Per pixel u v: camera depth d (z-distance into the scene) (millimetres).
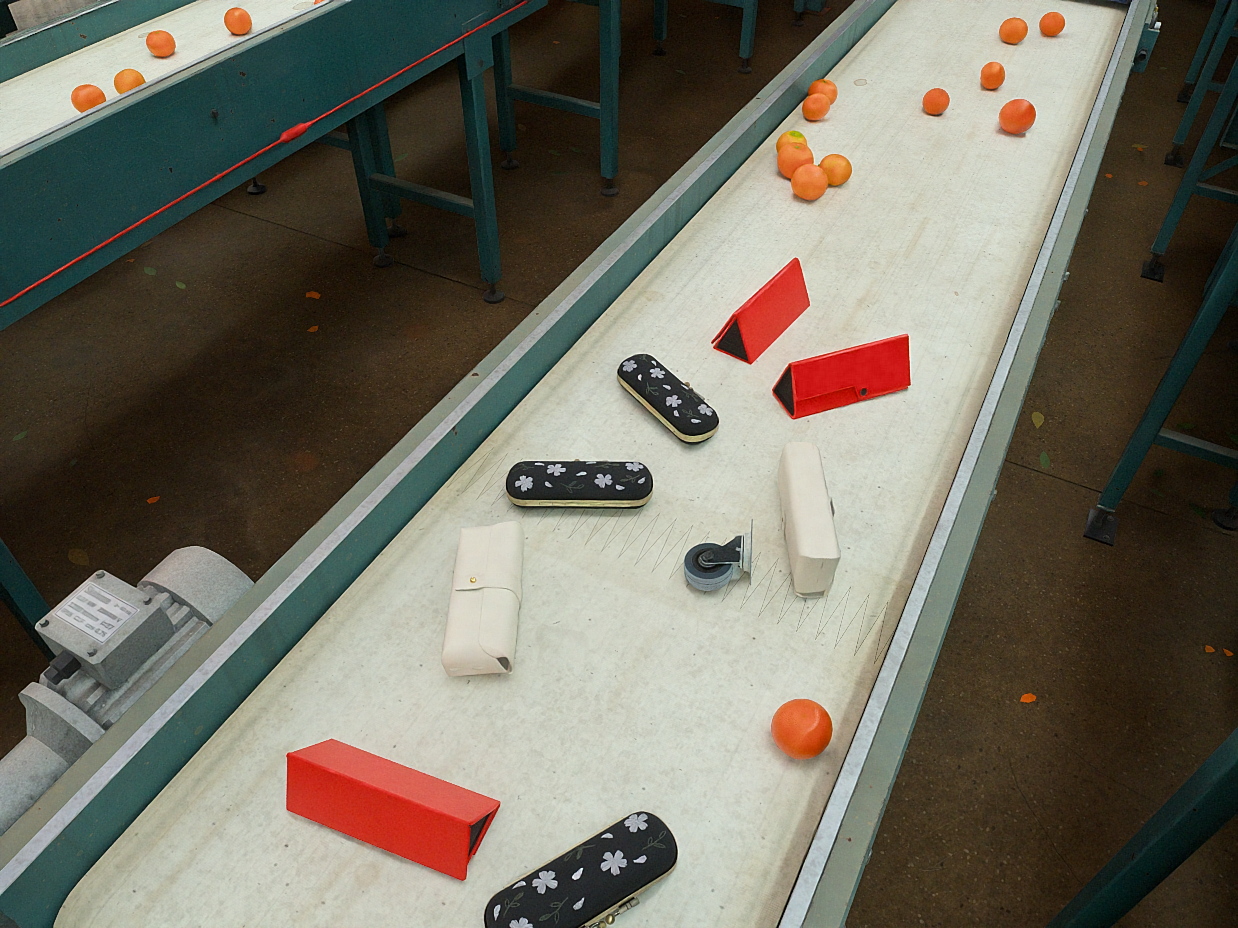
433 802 732
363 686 867
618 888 704
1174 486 2344
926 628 844
